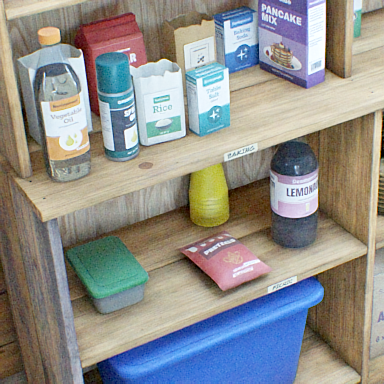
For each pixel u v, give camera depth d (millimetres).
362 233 2193
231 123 1926
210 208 2265
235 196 2400
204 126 1878
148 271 2156
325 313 2472
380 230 2241
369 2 2375
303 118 1927
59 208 1698
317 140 2244
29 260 1943
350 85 2042
